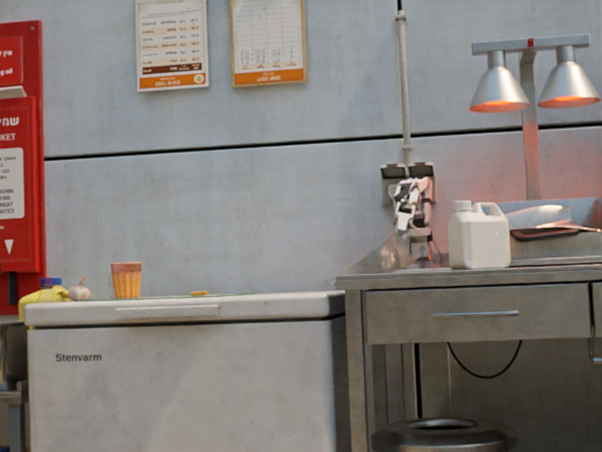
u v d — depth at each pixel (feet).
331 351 7.017
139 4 9.510
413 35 9.108
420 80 9.068
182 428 7.088
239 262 9.233
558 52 7.907
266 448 6.976
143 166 9.456
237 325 7.073
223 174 9.318
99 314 7.239
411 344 8.914
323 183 9.152
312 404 6.944
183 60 9.391
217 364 7.078
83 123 9.590
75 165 9.573
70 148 9.594
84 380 7.237
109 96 9.564
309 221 9.149
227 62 9.388
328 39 9.239
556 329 6.660
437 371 8.859
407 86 9.025
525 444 8.686
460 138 8.970
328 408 6.944
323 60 9.233
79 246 9.509
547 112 8.856
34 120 9.560
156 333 7.169
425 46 9.082
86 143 9.570
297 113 9.239
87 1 9.673
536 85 8.888
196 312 7.002
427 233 7.987
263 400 7.004
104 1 9.643
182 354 7.126
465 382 8.811
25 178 9.502
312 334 6.978
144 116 9.490
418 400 8.932
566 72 7.780
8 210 9.508
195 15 9.405
